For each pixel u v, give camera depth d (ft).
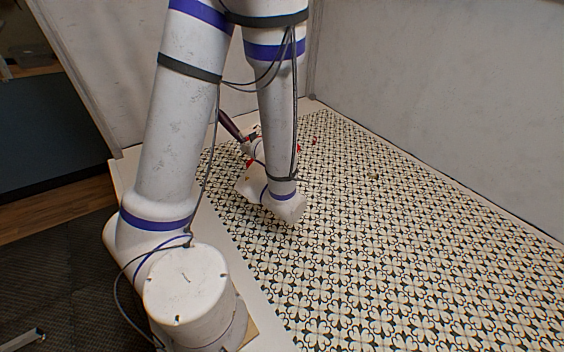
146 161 1.571
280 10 1.126
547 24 2.446
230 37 1.485
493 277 2.599
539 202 3.022
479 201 3.442
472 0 2.842
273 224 2.990
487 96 3.059
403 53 3.712
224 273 1.537
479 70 3.020
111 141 3.723
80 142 6.172
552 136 2.705
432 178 3.772
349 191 3.479
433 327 2.213
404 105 4.022
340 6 4.299
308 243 2.807
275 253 2.698
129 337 4.002
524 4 2.516
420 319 2.258
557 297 2.468
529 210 3.137
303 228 2.965
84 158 6.438
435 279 2.549
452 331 2.195
